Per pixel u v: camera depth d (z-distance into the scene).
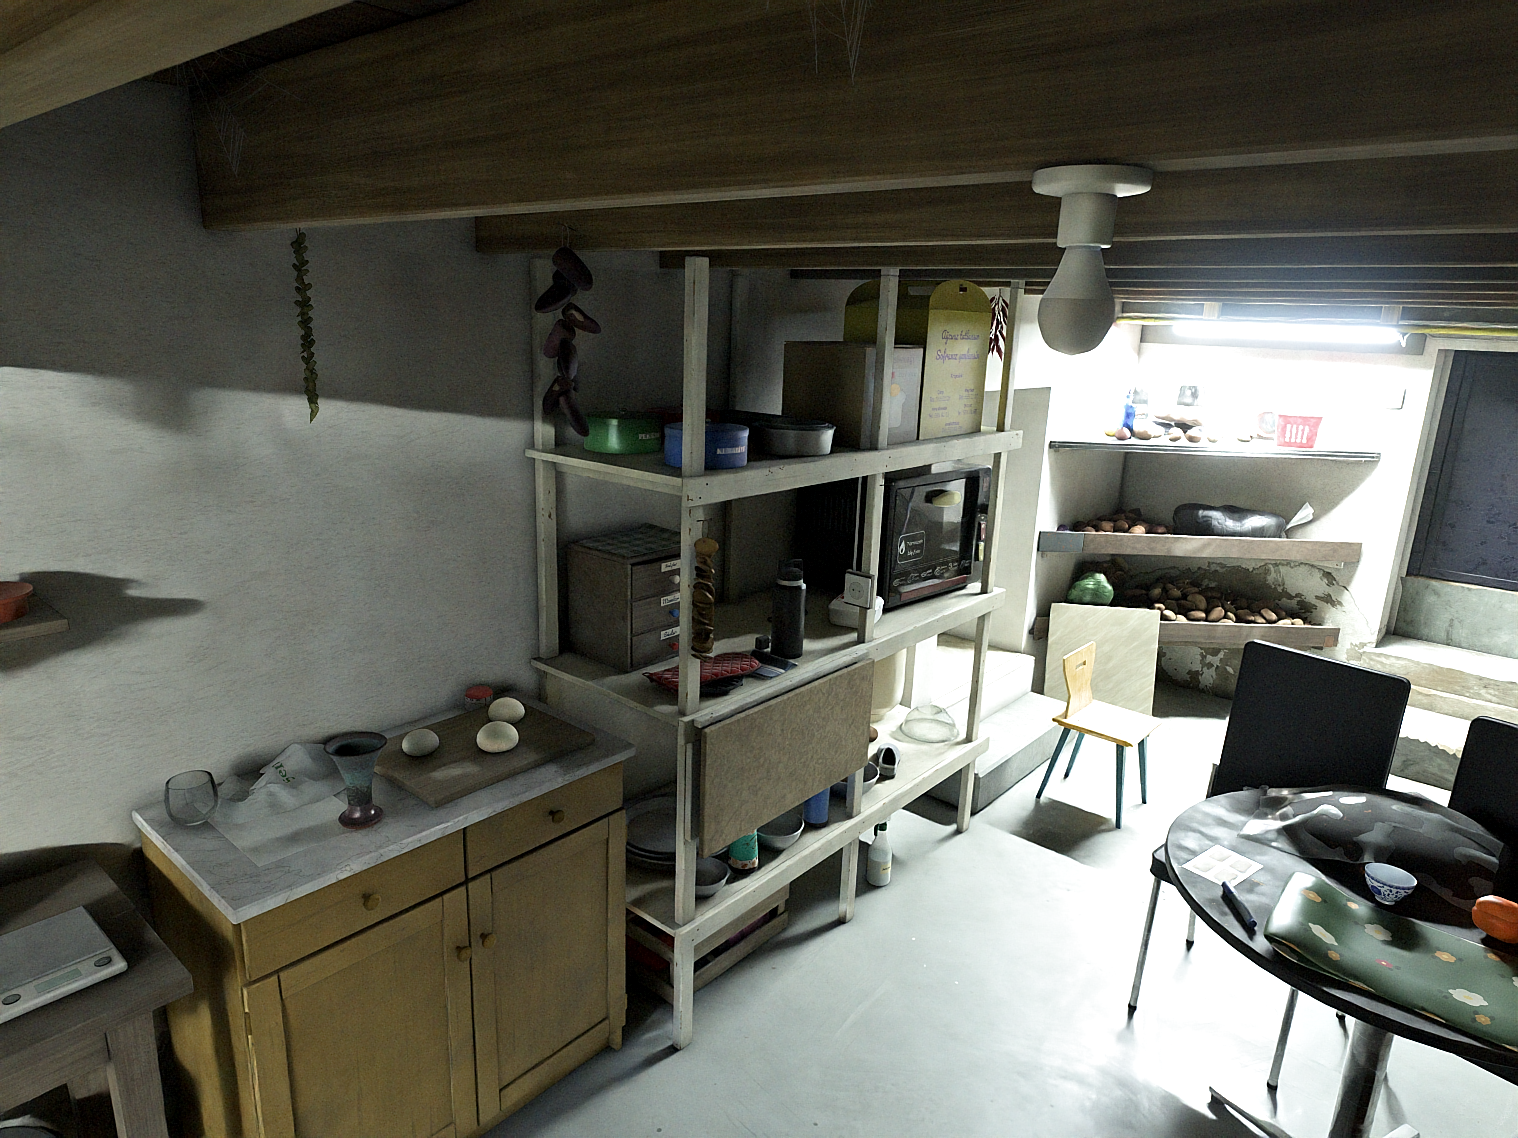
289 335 1.913
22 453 1.620
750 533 3.140
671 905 2.433
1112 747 4.315
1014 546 4.447
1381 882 1.864
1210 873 1.973
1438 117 0.575
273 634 2.005
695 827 2.283
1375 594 4.421
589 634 2.530
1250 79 0.635
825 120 0.854
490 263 2.223
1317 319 4.115
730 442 2.178
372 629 2.175
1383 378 4.257
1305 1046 2.543
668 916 2.388
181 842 1.752
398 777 1.977
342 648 2.129
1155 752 4.280
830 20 0.833
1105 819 3.680
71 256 1.619
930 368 2.825
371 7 1.197
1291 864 2.018
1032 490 4.341
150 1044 1.520
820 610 3.046
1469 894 1.895
